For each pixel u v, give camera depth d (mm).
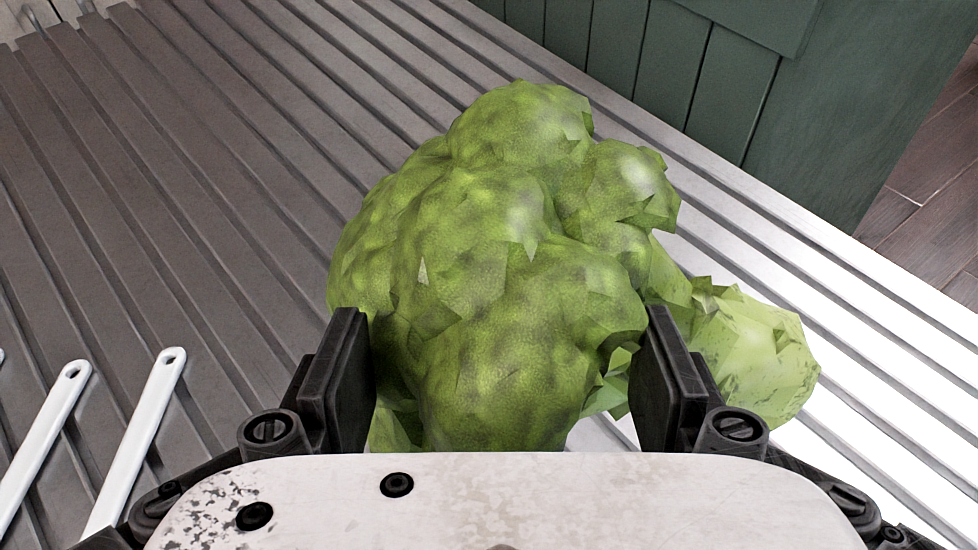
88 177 555
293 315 460
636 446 395
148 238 525
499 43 679
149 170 577
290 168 575
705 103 731
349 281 182
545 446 149
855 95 793
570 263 146
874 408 406
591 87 620
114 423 410
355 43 675
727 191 538
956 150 1761
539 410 145
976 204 1634
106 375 446
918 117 1076
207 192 558
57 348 446
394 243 174
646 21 741
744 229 502
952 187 1674
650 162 176
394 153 566
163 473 402
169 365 428
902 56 817
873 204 1641
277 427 125
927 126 1826
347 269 186
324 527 85
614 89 837
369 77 637
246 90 628
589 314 145
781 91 652
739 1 623
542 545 81
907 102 971
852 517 110
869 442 392
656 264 193
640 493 89
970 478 377
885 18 696
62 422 406
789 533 84
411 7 719
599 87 619
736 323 228
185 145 578
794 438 395
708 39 689
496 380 144
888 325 444
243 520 86
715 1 644
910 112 1020
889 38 744
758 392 230
